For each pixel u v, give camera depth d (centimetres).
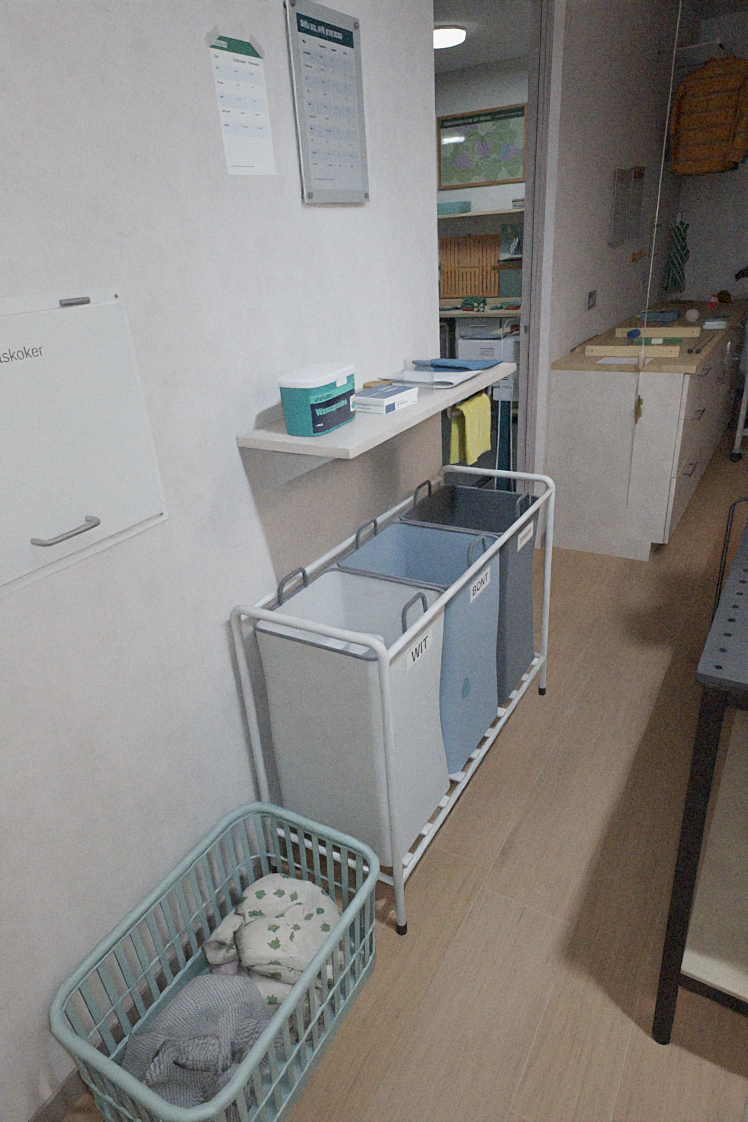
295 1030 142.8
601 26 299.5
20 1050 125.6
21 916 120.7
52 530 110.7
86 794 128.1
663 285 505.6
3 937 118.4
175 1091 124.5
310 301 160.4
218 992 132.6
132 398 119.7
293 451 139.9
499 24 431.6
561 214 297.0
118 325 115.0
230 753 162.6
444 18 410.2
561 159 285.7
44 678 116.3
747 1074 135.5
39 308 104.5
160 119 118.2
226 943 150.4
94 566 121.1
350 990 147.7
